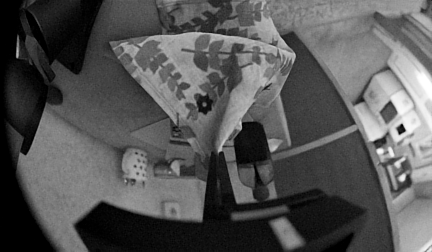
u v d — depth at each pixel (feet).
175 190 1.582
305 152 1.946
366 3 2.912
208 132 0.412
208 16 0.367
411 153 4.729
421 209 2.282
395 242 0.581
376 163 1.408
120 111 0.593
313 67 2.832
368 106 7.641
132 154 0.951
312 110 2.273
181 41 0.362
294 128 2.121
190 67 0.397
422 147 3.824
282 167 1.987
